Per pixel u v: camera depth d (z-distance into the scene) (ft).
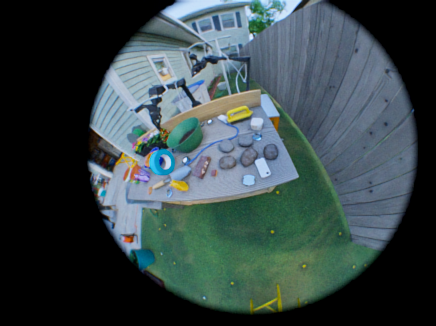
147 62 1.908
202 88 5.241
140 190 1.006
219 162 1.159
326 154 3.075
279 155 1.194
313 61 2.035
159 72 3.184
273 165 1.123
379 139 0.945
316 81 2.406
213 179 1.096
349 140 1.889
